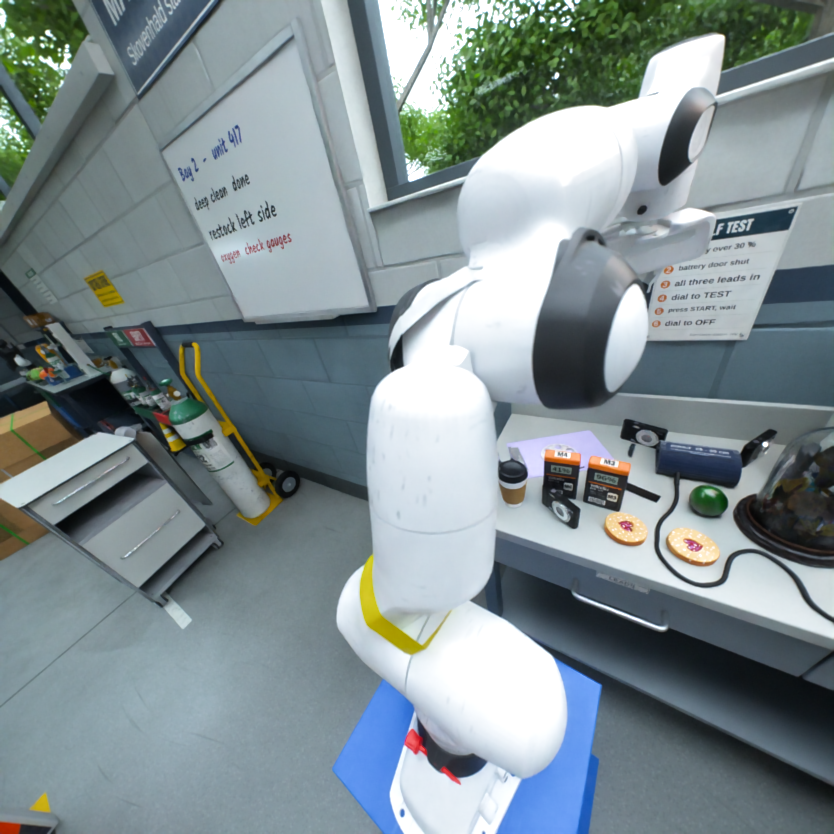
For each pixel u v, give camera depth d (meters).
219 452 1.839
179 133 1.077
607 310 0.176
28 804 1.145
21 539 2.444
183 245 1.466
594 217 0.244
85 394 3.630
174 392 1.651
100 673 1.490
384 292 1.040
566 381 0.194
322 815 0.965
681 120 0.347
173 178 1.221
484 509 0.224
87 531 1.434
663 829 0.815
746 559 0.527
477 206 0.231
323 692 1.228
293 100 0.825
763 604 0.472
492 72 4.741
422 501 0.208
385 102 0.823
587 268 0.184
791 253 0.552
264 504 2.145
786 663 0.508
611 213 0.266
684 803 0.840
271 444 2.332
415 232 0.872
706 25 5.274
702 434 0.767
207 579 1.808
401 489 0.210
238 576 1.777
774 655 0.512
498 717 0.246
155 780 1.121
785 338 0.616
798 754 0.674
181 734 1.218
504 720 0.244
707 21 5.441
